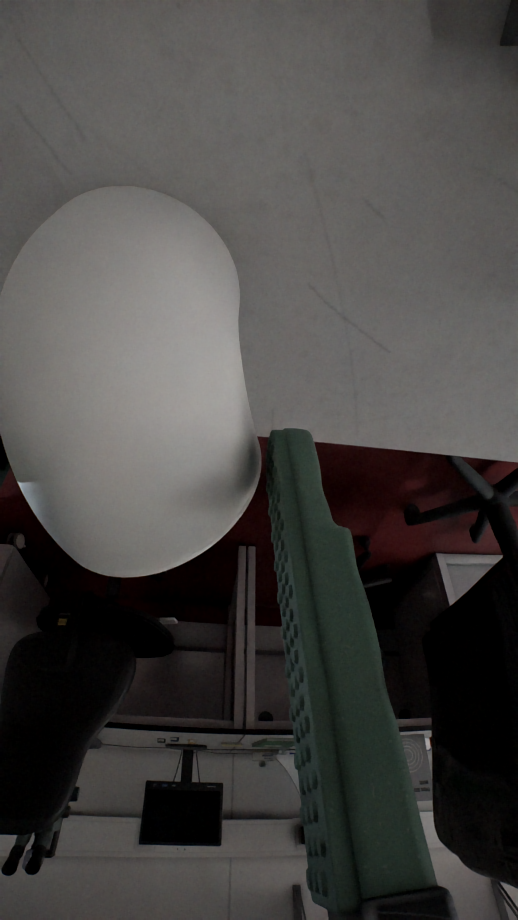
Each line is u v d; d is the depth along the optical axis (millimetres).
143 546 101
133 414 87
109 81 116
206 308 100
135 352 87
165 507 97
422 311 179
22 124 123
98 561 105
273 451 111
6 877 1431
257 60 113
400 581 2099
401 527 1706
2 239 152
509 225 149
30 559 1925
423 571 1960
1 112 121
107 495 91
